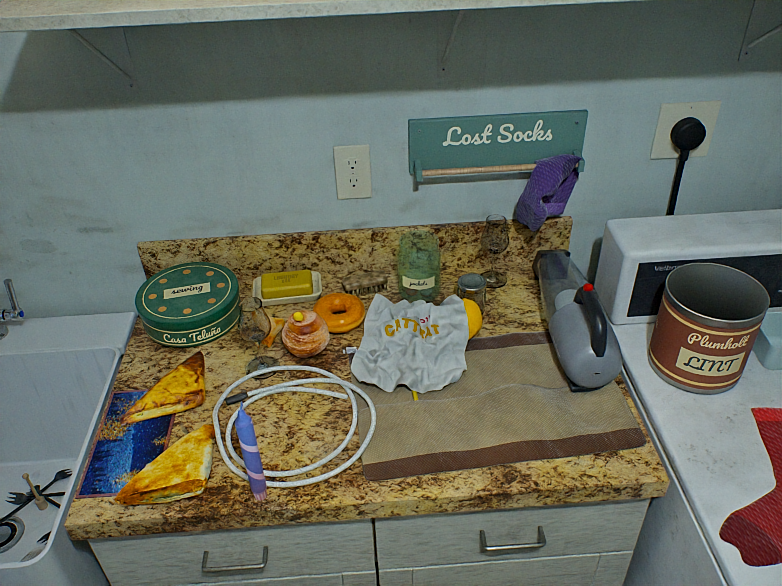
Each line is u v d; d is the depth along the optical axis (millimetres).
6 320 1423
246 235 1429
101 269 1461
